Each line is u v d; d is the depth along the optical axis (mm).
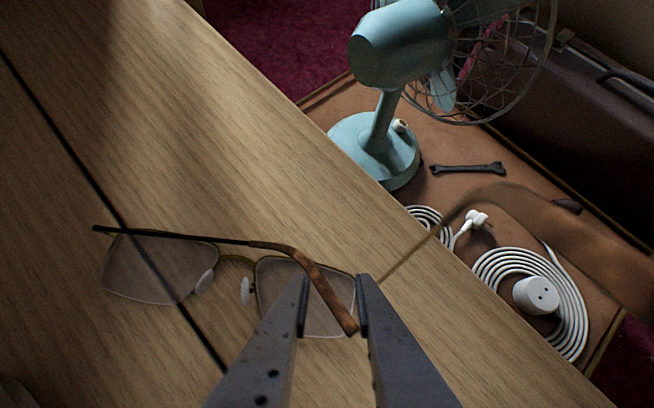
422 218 566
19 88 204
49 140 189
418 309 165
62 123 195
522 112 647
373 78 375
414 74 377
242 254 169
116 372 141
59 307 151
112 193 178
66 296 153
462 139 661
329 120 653
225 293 160
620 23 598
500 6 350
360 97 688
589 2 615
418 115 680
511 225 582
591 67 581
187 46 233
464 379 152
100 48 225
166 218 175
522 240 571
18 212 169
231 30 1044
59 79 210
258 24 1069
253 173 192
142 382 141
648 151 527
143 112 204
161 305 155
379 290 115
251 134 204
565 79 562
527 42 596
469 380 152
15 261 158
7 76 207
